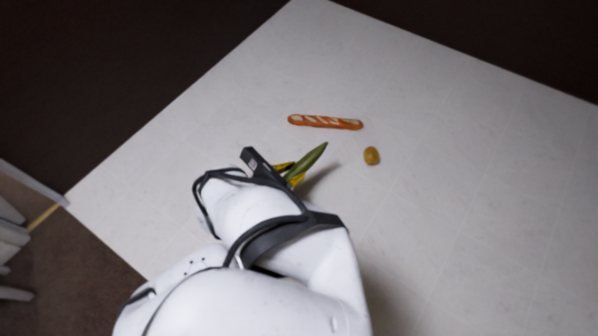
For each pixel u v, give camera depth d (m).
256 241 0.288
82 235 1.708
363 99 1.065
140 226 0.847
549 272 0.778
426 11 1.138
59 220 1.753
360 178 0.914
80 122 0.827
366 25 1.261
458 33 1.130
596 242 0.814
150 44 0.885
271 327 0.210
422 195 0.885
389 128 1.003
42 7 0.636
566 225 0.838
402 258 0.798
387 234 0.830
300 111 1.041
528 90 1.079
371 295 0.755
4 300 1.547
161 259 0.802
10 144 0.713
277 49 1.194
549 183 0.901
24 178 0.762
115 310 1.520
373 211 0.862
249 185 0.460
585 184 0.898
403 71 1.130
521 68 1.093
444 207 0.866
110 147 0.946
